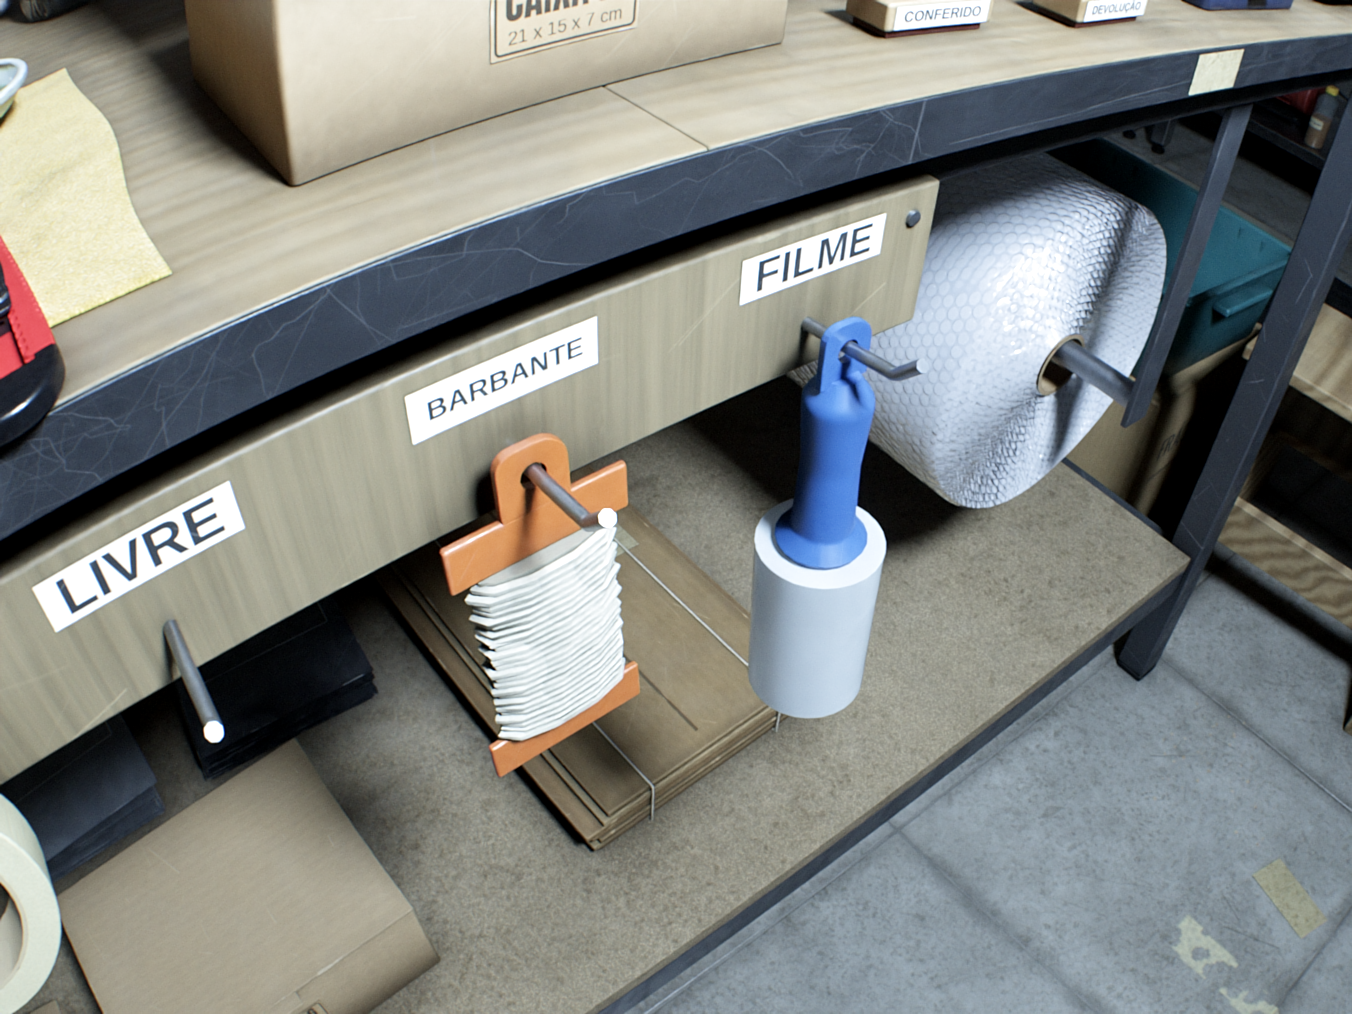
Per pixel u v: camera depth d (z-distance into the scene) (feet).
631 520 3.506
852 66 1.303
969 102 1.325
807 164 1.192
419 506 1.146
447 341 1.071
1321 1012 3.580
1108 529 4.095
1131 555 4.016
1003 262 2.526
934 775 3.339
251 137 0.978
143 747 2.689
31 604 0.780
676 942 2.693
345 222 0.892
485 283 0.964
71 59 1.179
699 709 3.041
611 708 1.582
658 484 3.871
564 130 1.069
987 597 3.749
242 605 1.012
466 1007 2.434
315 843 2.324
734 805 3.021
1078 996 3.532
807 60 1.298
